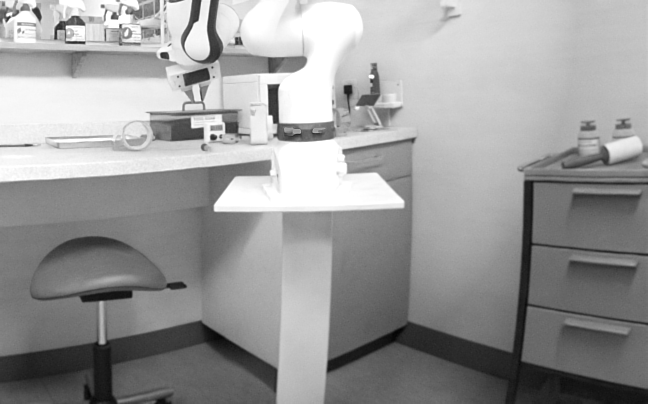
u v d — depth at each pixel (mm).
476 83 1579
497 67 1510
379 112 1971
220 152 1432
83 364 1703
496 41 1521
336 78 2211
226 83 2075
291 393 891
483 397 1188
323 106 993
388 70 1950
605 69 1164
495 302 1366
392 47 1940
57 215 1727
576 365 789
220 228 1880
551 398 965
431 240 1656
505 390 1189
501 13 1510
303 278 935
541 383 1128
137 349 1794
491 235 1438
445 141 1670
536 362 877
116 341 1769
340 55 1009
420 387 1340
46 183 1733
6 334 1628
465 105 1611
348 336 1533
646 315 685
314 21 1016
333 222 1576
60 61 1893
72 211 1750
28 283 1697
